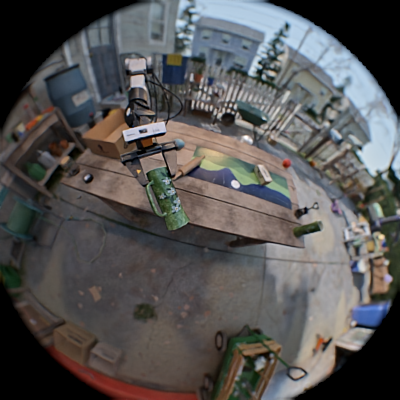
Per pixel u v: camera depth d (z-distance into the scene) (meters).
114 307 0.756
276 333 0.870
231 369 0.432
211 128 2.202
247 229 0.508
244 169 0.671
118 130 0.616
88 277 0.801
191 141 0.685
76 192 1.107
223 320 0.903
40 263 0.636
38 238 0.729
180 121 2.117
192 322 0.853
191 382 0.498
